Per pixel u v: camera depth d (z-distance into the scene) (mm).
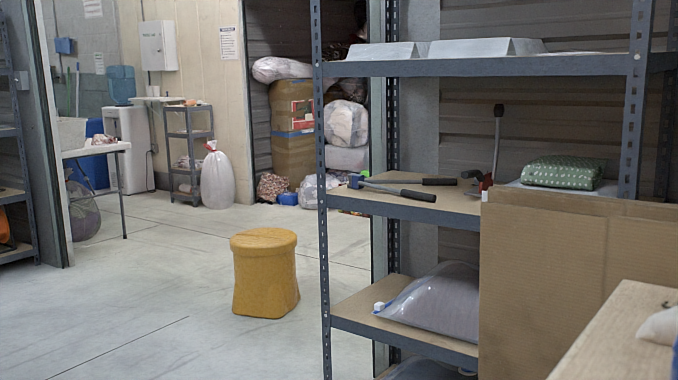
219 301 3321
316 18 1738
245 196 5519
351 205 1790
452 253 2142
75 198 4431
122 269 3888
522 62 1404
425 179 1890
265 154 5797
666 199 1662
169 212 5336
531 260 1225
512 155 1941
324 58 6132
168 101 5938
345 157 5525
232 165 5548
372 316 1897
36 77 3670
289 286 3119
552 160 1677
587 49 1763
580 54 1374
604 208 1154
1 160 4147
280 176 5746
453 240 2130
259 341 2835
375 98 2224
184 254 4154
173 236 4593
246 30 5234
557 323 1219
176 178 6088
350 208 1794
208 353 2734
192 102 5422
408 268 2269
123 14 6109
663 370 778
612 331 887
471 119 2001
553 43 1821
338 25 6472
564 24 1774
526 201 1244
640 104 1271
